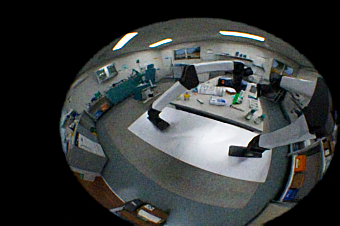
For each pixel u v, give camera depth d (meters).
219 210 0.440
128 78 1.930
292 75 0.942
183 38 0.944
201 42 1.330
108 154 0.892
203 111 0.532
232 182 0.776
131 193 0.504
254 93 0.804
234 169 0.296
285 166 0.776
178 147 0.371
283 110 1.952
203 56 2.095
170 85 2.813
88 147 0.460
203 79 2.838
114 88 1.579
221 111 0.527
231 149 0.355
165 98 0.327
